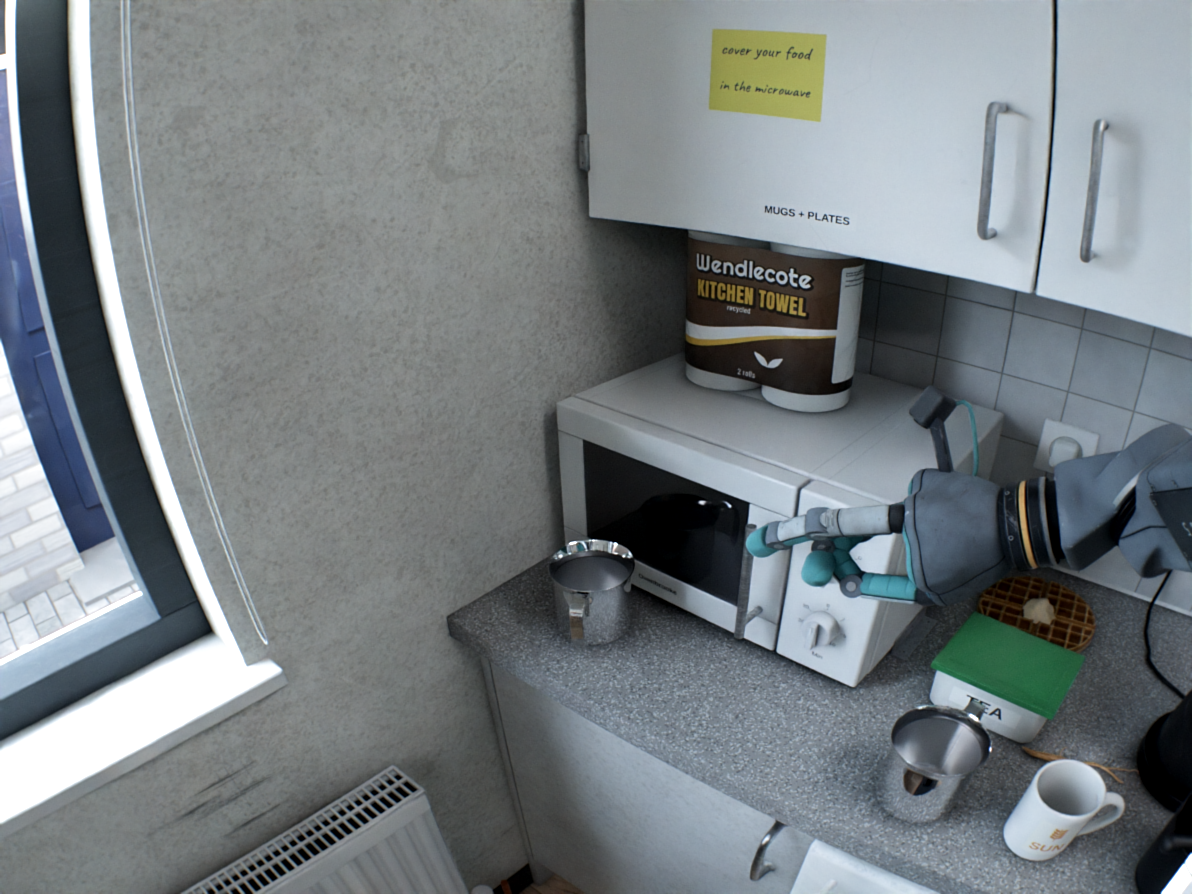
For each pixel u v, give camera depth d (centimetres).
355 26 61.1
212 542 69.4
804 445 86.4
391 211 73.3
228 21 51.5
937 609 98.0
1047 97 53.1
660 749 80.3
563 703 89.3
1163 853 50.2
